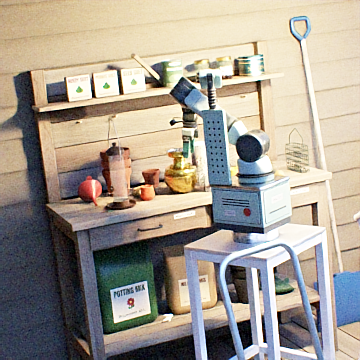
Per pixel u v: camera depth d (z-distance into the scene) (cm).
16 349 400.8
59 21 386.3
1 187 387.1
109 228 351.4
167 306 412.8
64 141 392.3
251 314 372.6
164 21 407.1
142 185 414.7
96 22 393.0
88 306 353.5
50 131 384.7
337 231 464.1
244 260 316.2
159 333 378.4
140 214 354.7
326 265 342.2
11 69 380.6
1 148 384.7
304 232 336.5
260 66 410.9
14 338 400.1
